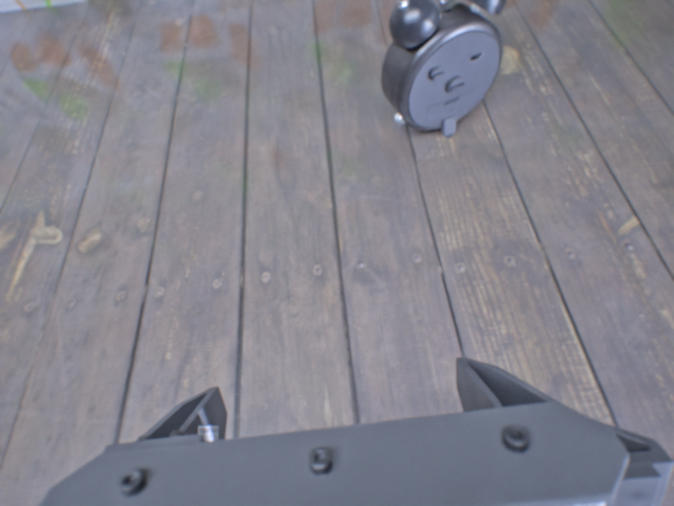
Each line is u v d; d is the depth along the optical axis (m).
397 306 0.352
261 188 0.434
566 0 0.557
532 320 0.335
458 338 0.333
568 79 0.477
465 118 0.460
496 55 0.395
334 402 0.316
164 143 0.483
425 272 0.366
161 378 0.338
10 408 0.337
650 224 0.371
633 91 0.458
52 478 0.307
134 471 0.087
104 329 0.366
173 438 0.100
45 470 0.310
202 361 0.342
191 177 0.451
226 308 0.366
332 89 0.506
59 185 0.463
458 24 0.358
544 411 0.089
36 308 0.383
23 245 0.423
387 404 0.312
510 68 0.496
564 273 0.354
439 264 0.369
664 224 0.369
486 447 0.084
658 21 0.516
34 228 0.434
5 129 0.523
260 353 0.341
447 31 0.358
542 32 0.526
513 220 0.386
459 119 0.460
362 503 0.077
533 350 0.323
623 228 0.371
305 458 0.087
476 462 0.081
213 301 0.370
